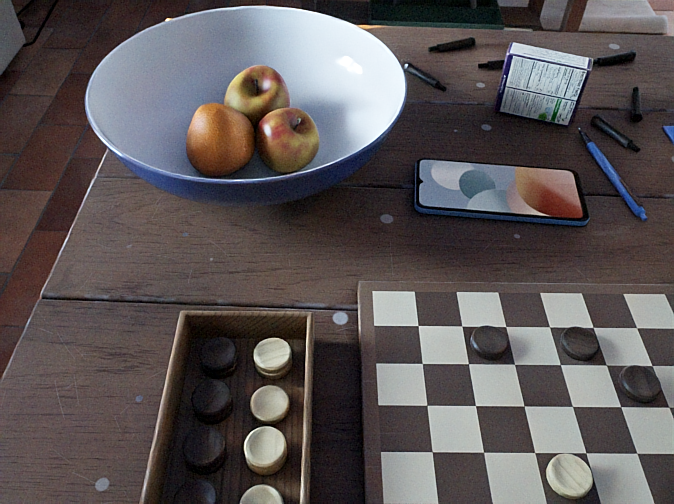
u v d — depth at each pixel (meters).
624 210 0.594
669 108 0.713
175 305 0.506
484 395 0.441
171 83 0.642
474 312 0.492
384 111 0.590
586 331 0.471
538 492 0.395
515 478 0.400
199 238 0.558
